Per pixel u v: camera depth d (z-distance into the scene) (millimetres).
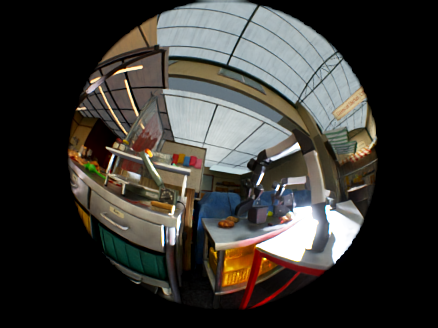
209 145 3211
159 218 216
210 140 2877
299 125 2047
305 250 98
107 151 2489
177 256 197
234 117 1858
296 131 316
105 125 1989
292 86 2403
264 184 4223
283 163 3379
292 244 162
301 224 310
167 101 1463
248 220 672
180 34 983
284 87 2501
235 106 1567
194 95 1369
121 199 177
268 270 260
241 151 3398
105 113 1425
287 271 266
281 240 218
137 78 949
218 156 4167
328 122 3255
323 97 2232
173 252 185
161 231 200
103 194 135
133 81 969
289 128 3268
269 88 2428
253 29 911
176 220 236
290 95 2686
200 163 1984
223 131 2361
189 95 1364
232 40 1380
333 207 293
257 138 2491
